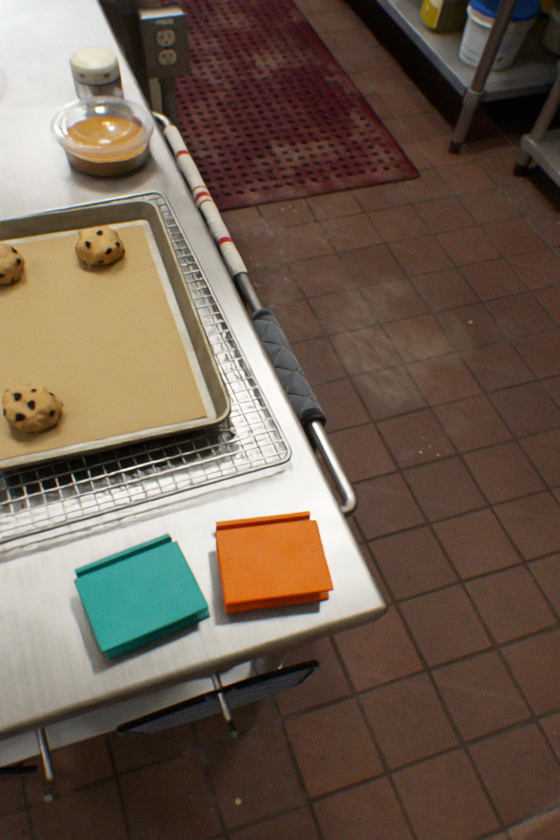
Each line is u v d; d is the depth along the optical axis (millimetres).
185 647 524
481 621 1428
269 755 1272
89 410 610
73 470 581
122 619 503
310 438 829
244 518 570
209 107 2349
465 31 2103
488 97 2098
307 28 2668
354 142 2295
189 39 2579
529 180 2230
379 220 2092
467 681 1359
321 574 528
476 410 1720
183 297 671
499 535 1536
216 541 543
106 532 573
